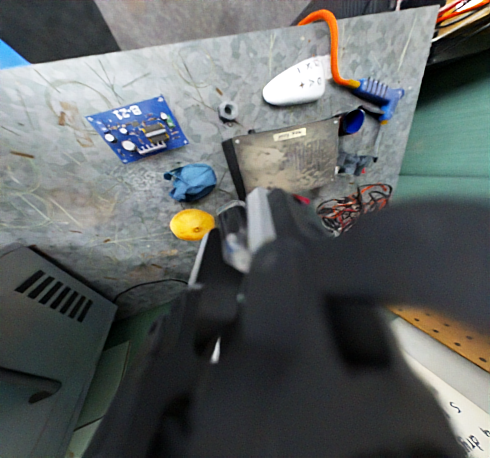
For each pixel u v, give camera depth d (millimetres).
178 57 255
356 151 438
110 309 405
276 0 815
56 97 239
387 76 364
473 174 761
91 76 239
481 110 660
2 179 264
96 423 285
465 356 246
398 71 366
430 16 331
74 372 266
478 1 412
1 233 299
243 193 348
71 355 275
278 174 332
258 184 330
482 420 202
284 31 277
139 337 419
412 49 352
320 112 360
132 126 274
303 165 341
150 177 325
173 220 340
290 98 310
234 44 267
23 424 192
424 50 360
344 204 468
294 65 293
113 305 421
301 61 304
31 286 277
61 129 256
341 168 432
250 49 275
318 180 371
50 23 658
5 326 223
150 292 467
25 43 664
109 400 311
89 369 289
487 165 715
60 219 315
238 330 55
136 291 451
